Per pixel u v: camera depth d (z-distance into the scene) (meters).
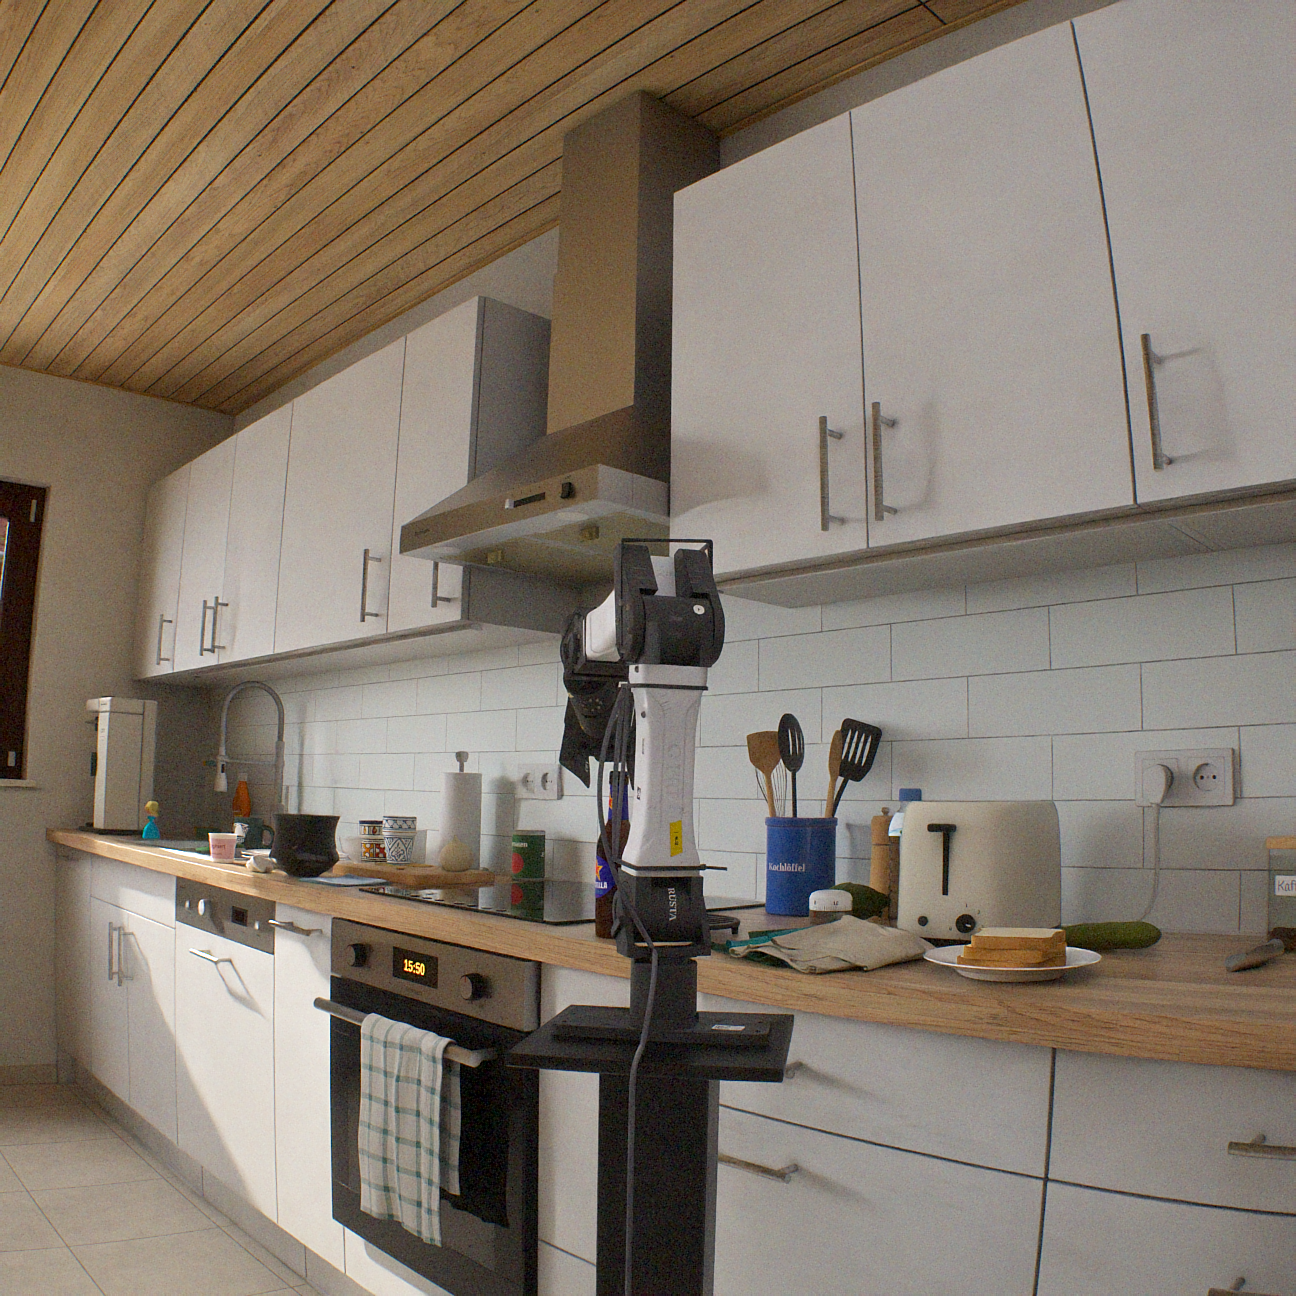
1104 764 1.571
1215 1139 0.870
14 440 3.559
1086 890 1.567
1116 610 1.582
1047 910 1.428
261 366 3.690
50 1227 2.219
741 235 1.784
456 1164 1.583
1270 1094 0.841
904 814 1.439
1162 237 1.245
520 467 2.062
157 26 1.853
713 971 1.284
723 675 2.152
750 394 1.734
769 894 1.820
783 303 1.702
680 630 1.023
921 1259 1.072
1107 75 1.306
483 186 2.549
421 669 2.946
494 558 2.127
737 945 1.356
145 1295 1.963
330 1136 1.983
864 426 1.567
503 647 2.680
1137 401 1.261
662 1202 0.931
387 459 2.558
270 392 3.929
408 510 2.460
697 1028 0.979
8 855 3.442
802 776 1.986
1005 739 1.698
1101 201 1.311
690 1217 0.925
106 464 3.805
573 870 2.413
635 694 1.051
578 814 2.420
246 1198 2.248
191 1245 2.270
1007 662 1.710
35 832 3.519
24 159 2.268
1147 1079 0.930
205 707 4.019
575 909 1.789
